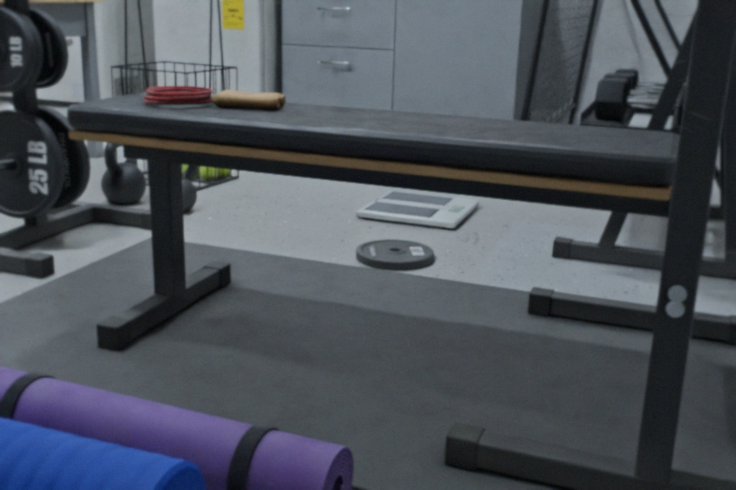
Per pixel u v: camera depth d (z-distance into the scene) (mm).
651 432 1112
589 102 4268
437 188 1475
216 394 1430
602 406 1425
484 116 3894
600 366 1578
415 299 1894
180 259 1747
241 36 4122
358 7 3971
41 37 2152
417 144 1352
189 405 1390
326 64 4103
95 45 3252
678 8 4011
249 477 1068
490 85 3846
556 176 1296
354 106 4109
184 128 1498
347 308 1830
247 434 1099
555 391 1474
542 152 1286
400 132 1374
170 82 4332
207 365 1538
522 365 1574
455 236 2418
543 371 1551
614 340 1699
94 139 1582
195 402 1401
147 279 1976
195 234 2369
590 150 1269
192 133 1495
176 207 1708
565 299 1792
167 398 1412
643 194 1254
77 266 2077
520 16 3720
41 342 1617
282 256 2171
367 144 1382
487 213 2679
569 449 1198
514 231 2485
